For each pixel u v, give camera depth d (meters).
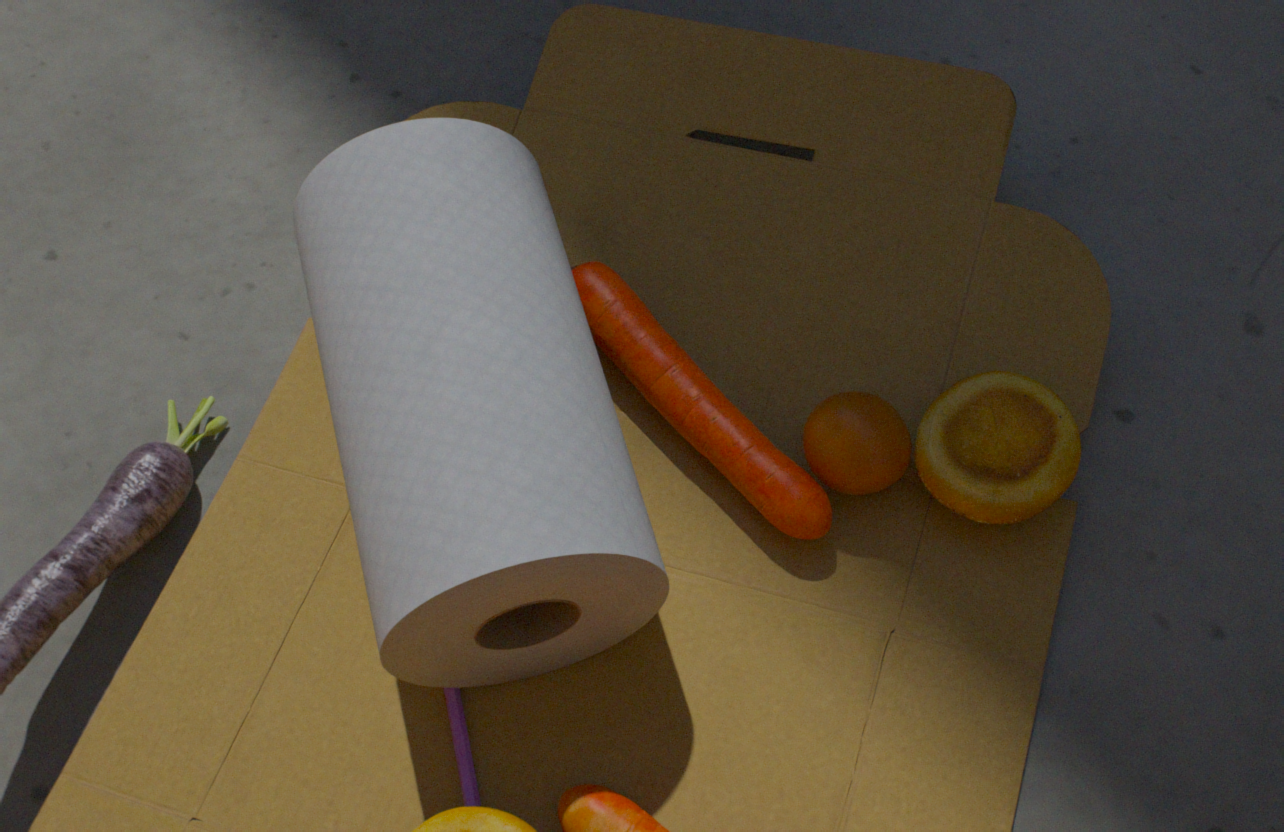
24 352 0.783
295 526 0.708
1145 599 0.656
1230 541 0.669
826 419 0.662
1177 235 0.767
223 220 0.824
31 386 0.770
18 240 0.828
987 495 0.645
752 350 0.730
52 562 0.651
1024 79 0.836
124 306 0.795
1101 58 0.840
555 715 0.645
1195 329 0.734
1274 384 0.713
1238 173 0.786
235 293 0.794
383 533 0.580
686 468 0.708
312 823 0.627
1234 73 0.826
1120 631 0.649
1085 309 0.708
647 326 0.710
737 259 0.749
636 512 0.597
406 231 0.630
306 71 0.885
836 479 0.662
